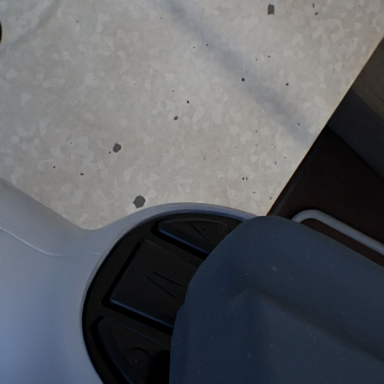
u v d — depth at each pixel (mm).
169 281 91
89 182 324
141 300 87
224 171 348
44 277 90
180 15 333
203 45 338
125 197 331
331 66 366
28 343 86
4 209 96
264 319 64
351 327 75
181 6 333
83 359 80
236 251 75
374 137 1248
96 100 322
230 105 347
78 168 321
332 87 367
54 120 315
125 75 326
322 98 365
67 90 316
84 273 88
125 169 330
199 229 99
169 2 330
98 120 323
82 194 323
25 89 309
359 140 1296
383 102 1118
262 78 352
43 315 87
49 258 93
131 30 325
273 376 58
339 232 1354
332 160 1334
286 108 358
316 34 361
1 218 95
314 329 67
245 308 65
